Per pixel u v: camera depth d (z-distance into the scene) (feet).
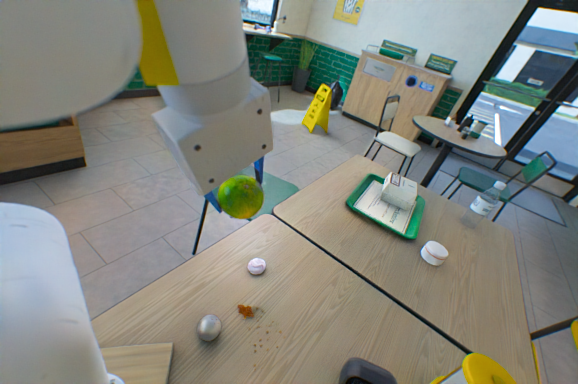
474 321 2.232
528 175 7.031
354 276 2.313
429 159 12.623
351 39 15.016
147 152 7.420
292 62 16.868
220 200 1.149
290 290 2.043
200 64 0.563
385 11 13.601
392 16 13.498
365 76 13.437
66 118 5.744
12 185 5.364
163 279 1.866
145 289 1.778
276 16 14.070
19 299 0.606
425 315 2.157
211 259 2.100
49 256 0.736
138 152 7.315
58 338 0.624
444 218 3.507
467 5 11.773
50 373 0.633
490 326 2.232
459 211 3.771
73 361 0.693
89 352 0.791
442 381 1.544
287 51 15.936
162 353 1.455
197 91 0.612
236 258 2.167
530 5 10.951
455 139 7.046
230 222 5.971
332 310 1.989
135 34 0.342
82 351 0.716
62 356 0.640
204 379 1.455
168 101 0.667
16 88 0.288
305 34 16.493
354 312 2.020
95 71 0.322
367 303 2.116
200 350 1.563
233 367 1.533
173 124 0.731
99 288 4.116
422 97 12.274
